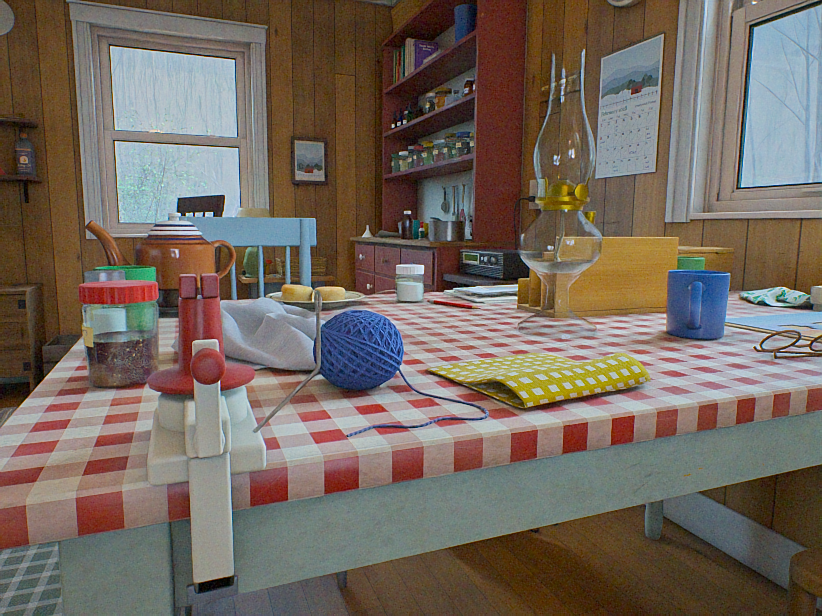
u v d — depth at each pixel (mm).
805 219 1369
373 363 527
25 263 3231
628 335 847
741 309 1133
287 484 383
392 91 3342
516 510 533
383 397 529
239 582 442
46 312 3300
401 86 3222
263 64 3555
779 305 1180
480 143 2387
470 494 512
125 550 385
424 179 3456
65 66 3185
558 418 474
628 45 1868
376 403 511
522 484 532
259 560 446
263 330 668
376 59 3832
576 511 560
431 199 3373
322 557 465
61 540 338
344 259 3923
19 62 3104
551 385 515
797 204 1435
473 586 1447
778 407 562
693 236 1670
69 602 376
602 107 1996
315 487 391
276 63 3598
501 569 1520
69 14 3161
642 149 1832
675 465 604
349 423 458
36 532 330
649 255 1056
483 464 440
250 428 389
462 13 2602
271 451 400
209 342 317
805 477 1395
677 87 1681
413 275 2599
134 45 3387
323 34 3683
